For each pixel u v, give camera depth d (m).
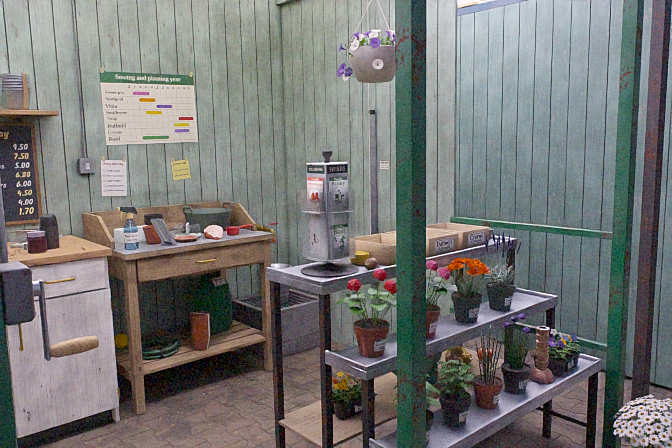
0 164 2.982
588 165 3.335
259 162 4.049
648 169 2.685
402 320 1.541
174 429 2.828
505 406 2.079
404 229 1.500
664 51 2.591
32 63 3.052
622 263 2.386
